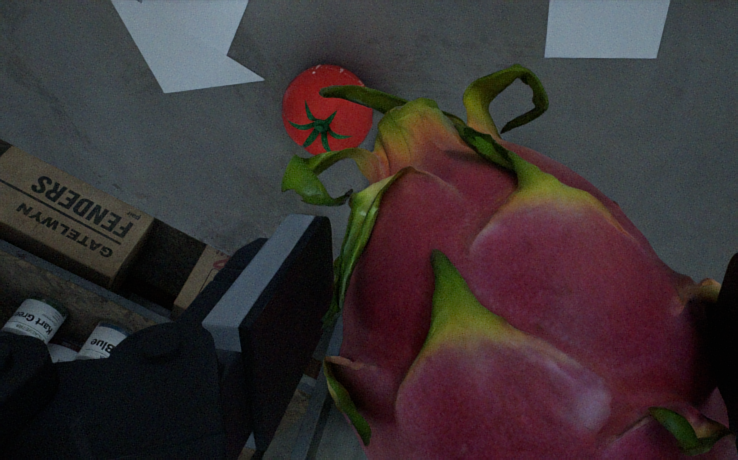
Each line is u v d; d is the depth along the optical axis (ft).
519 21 1.235
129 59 1.546
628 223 0.359
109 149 1.819
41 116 1.782
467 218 0.337
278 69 1.461
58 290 4.885
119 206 5.560
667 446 0.270
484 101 0.447
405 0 1.259
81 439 0.218
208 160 1.753
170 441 0.187
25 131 1.848
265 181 1.761
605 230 0.324
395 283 0.338
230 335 0.249
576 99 1.334
